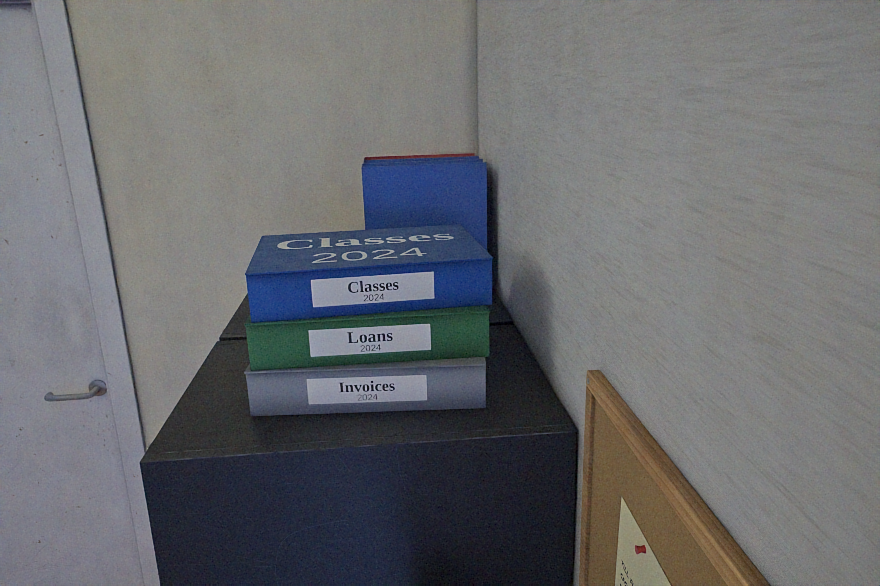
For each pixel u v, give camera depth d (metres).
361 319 1.027
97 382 2.070
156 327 1.946
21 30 1.781
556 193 1.053
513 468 0.998
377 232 1.239
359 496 0.988
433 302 1.048
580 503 1.010
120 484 2.184
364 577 1.030
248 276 0.990
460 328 1.047
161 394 2.007
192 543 0.985
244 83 1.777
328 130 1.831
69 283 1.983
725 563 0.532
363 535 1.008
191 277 1.913
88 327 2.026
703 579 0.586
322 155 1.848
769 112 0.471
